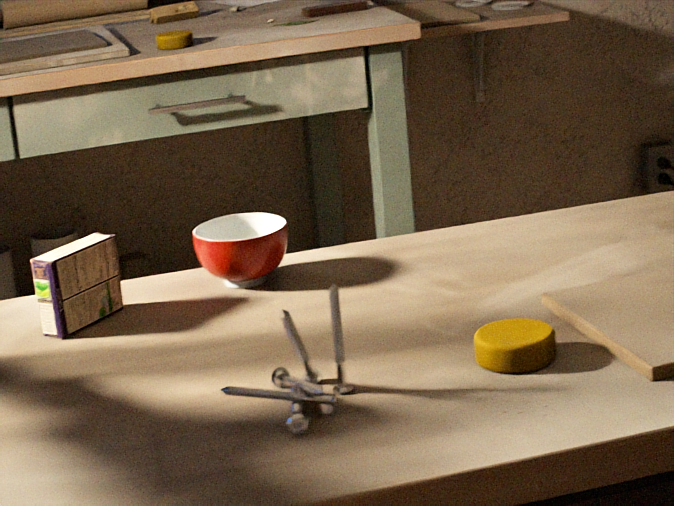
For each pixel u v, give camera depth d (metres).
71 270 1.348
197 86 2.620
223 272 1.419
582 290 1.316
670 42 3.562
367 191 3.467
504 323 1.222
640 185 3.641
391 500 1.016
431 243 1.524
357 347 1.268
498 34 3.447
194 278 1.484
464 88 3.461
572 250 1.462
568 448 1.046
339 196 3.335
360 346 1.270
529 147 3.540
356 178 3.452
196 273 1.498
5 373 1.280
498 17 3.134
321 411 1.147
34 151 2.576
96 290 1.377
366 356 1.247
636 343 1.186
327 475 1.041
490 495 1.035
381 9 2.838
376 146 2.737
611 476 1.056
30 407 1.203
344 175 3.443
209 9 3.049
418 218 3.516
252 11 2.964
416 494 1.020
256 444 1.100
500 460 1.038
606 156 3.597
